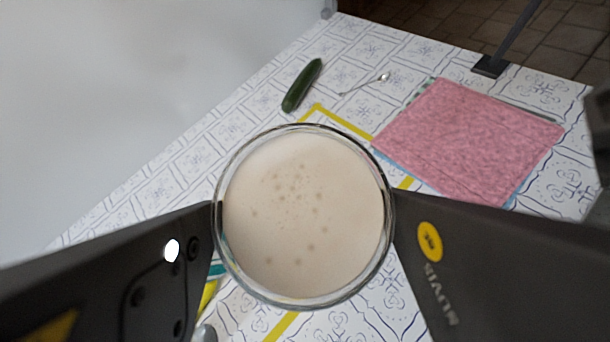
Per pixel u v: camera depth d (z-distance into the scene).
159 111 0.566
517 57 1.490
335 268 0.081
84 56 0.412
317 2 0.711
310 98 0.596
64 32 0.378
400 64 0.577
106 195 0.600
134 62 0.470
